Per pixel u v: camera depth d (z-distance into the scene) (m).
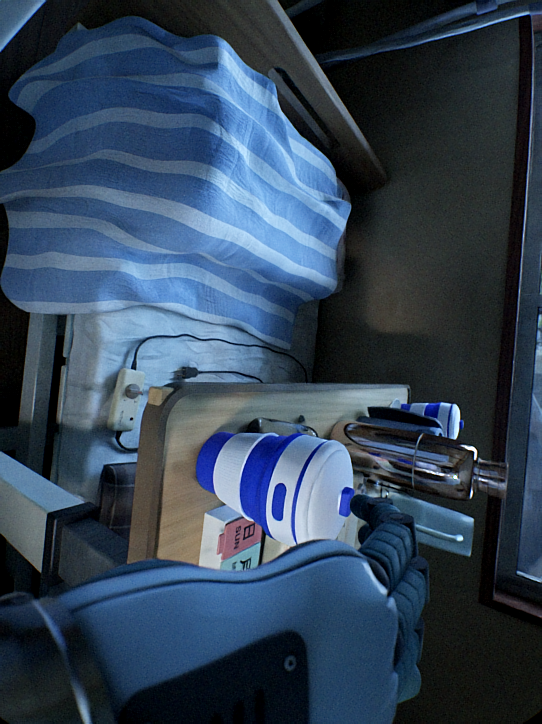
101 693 0.057
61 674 0.055
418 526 0.741
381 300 1.240
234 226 0.659
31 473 0.502
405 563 0.118
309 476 0.248
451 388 1.093
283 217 0.813
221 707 0.067
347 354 1.299
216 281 0.831
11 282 0.685
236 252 0.708
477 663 0.999
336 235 0.969
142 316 0.688
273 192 0.762
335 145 1.016
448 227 1.131
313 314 1.250
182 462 0.312
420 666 1.084
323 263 0.975
